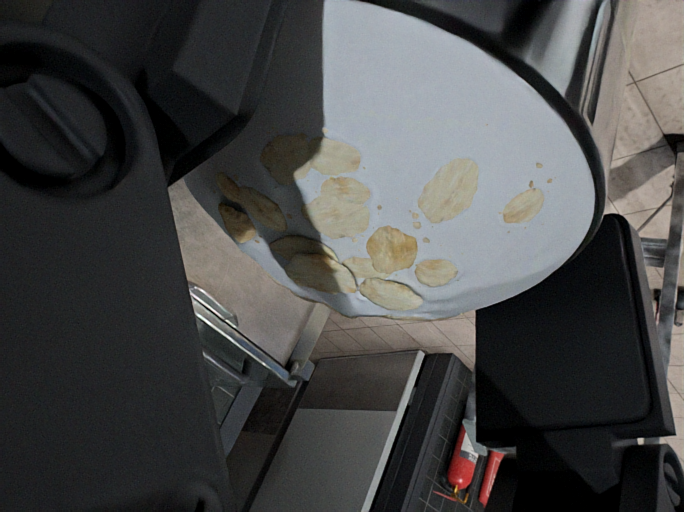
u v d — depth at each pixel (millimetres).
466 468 2552
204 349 1089
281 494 2975
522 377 99
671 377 2234
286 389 4030
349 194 69
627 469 85
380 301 79
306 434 3163
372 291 79
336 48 63
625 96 1381
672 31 1221
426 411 2675
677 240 1302
